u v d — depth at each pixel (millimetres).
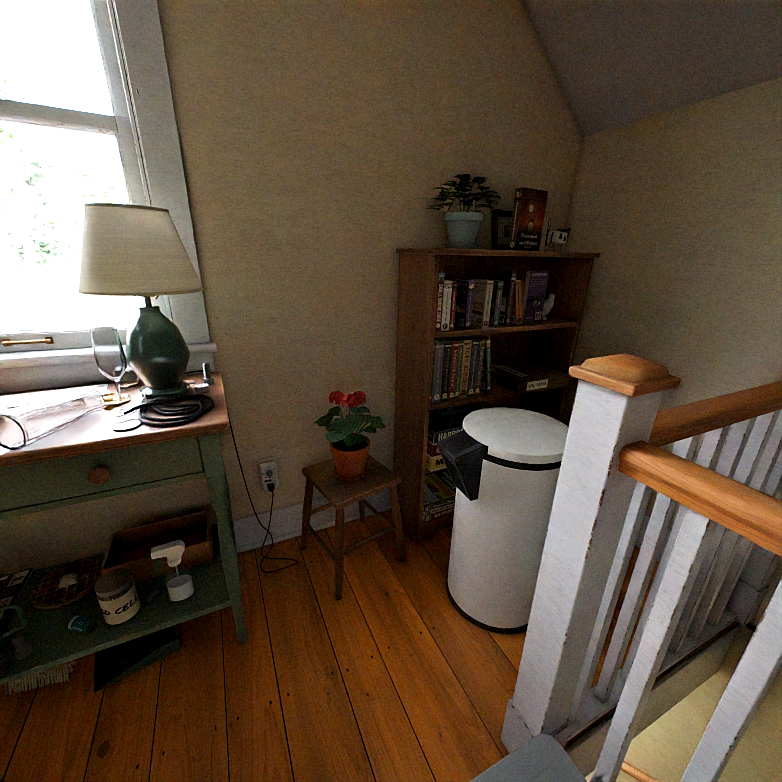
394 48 1238
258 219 1229
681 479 525
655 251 1465
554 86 1530
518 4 1364
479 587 1240
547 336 1788
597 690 1067
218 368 1326
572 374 629
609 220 1611
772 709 1328
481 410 1301
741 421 872
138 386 1142
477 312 1465
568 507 691
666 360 1480
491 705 1066
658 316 1485
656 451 581
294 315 1380
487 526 1153
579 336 1816
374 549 1610
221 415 957
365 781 908
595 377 592
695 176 1319
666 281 1443
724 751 538
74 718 1018
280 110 1159
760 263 1196
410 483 1631
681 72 1247
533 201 1377
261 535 1607
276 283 1317
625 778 1925
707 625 1294
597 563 695
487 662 1177
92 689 1084
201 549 1250
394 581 1456
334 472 1418
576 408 646
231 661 1162
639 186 1487
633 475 594
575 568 695
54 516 1257
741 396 827
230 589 1126
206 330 1254
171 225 952
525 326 1508
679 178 1363
